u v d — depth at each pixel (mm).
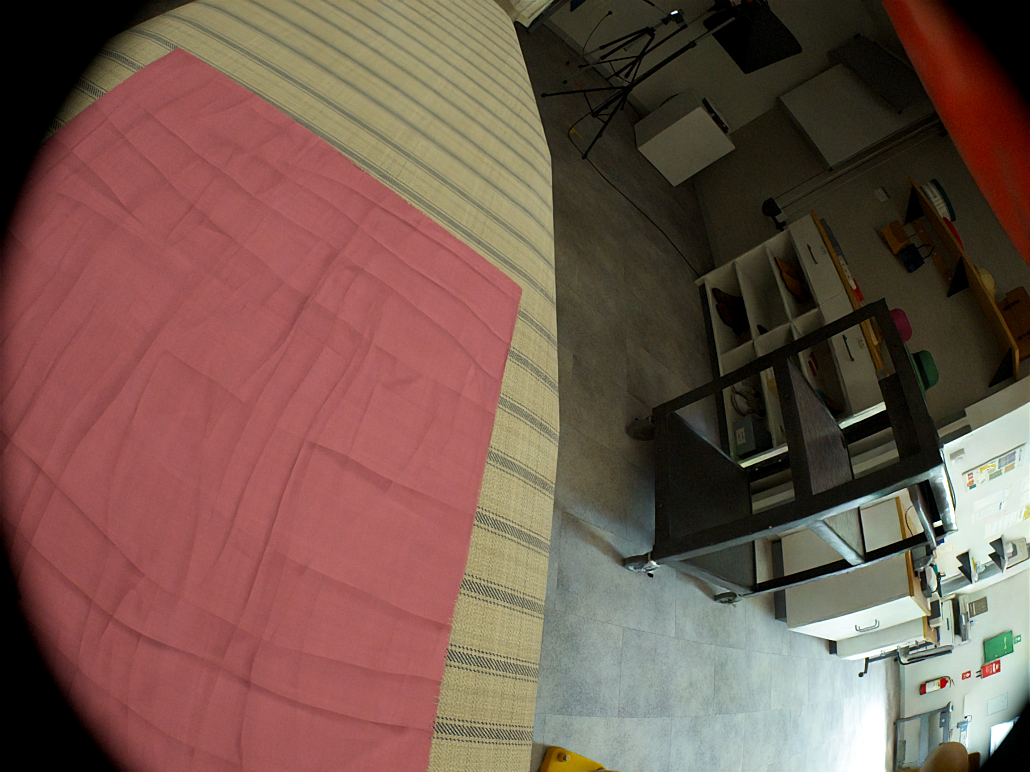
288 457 162
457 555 197
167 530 121
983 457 1780
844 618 2107
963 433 1652
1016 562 2692
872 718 3308
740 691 1876
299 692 130
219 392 150
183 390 140
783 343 2581
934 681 4115
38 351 98
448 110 316
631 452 1921
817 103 3268
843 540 1351
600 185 2720
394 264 230
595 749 1247
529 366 274
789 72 3593
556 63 3230
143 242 139
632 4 3331
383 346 209
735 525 1365
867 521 2186
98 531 102
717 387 1661
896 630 2506
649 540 1799
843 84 3102
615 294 2307
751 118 4093
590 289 2163
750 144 3970
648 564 1561
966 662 3961
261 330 170
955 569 3351
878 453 1972
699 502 1756
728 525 1382
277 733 117
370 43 284
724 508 1881
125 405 122
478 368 244
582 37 3659
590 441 1769
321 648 143
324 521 163
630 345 2222
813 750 2231
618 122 3547
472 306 258
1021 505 2246
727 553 1779
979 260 1957
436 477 204
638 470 1910
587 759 1175
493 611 199
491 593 202
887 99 2494
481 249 282
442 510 200
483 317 260
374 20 298
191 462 135
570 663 1327
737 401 2574
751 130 4046
